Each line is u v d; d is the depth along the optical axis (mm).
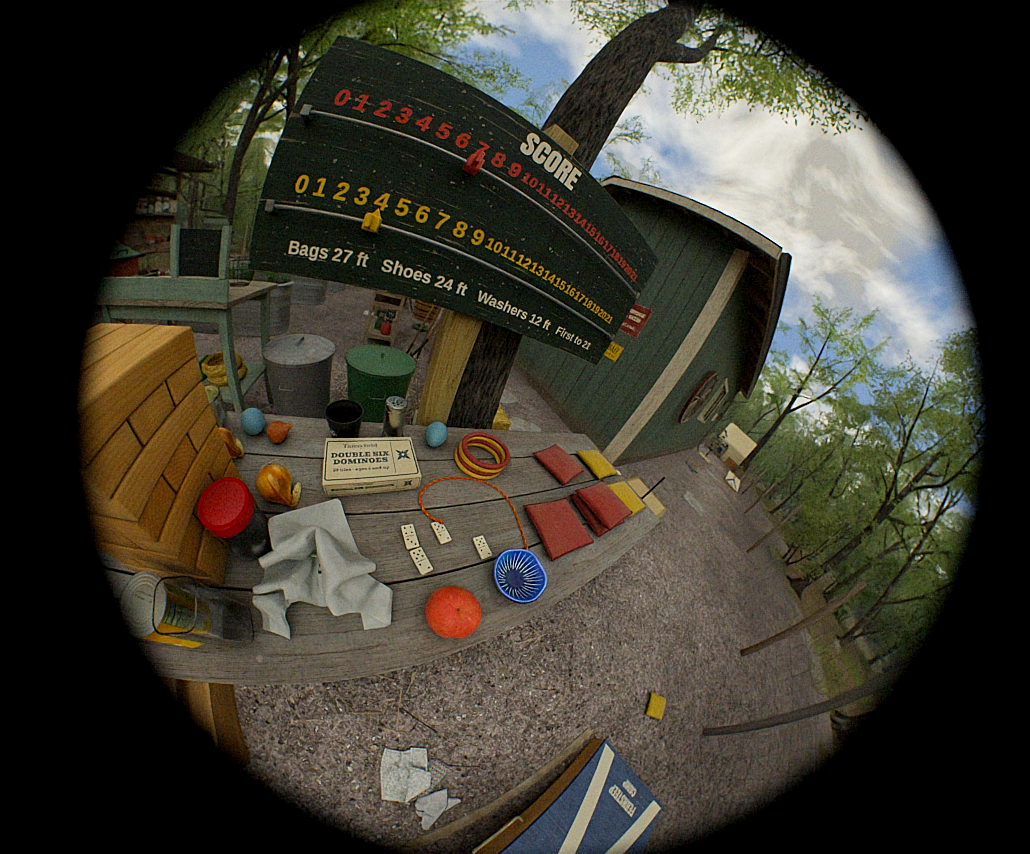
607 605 1063
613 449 2407
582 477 763
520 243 387
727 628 1035
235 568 103
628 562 1437
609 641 849
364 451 375
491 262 392
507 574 359
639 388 2218
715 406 4471
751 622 1068
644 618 1035
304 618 134
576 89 206
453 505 446
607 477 844
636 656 782
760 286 1462
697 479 4103
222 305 290
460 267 371
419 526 364
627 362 2341
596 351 723
